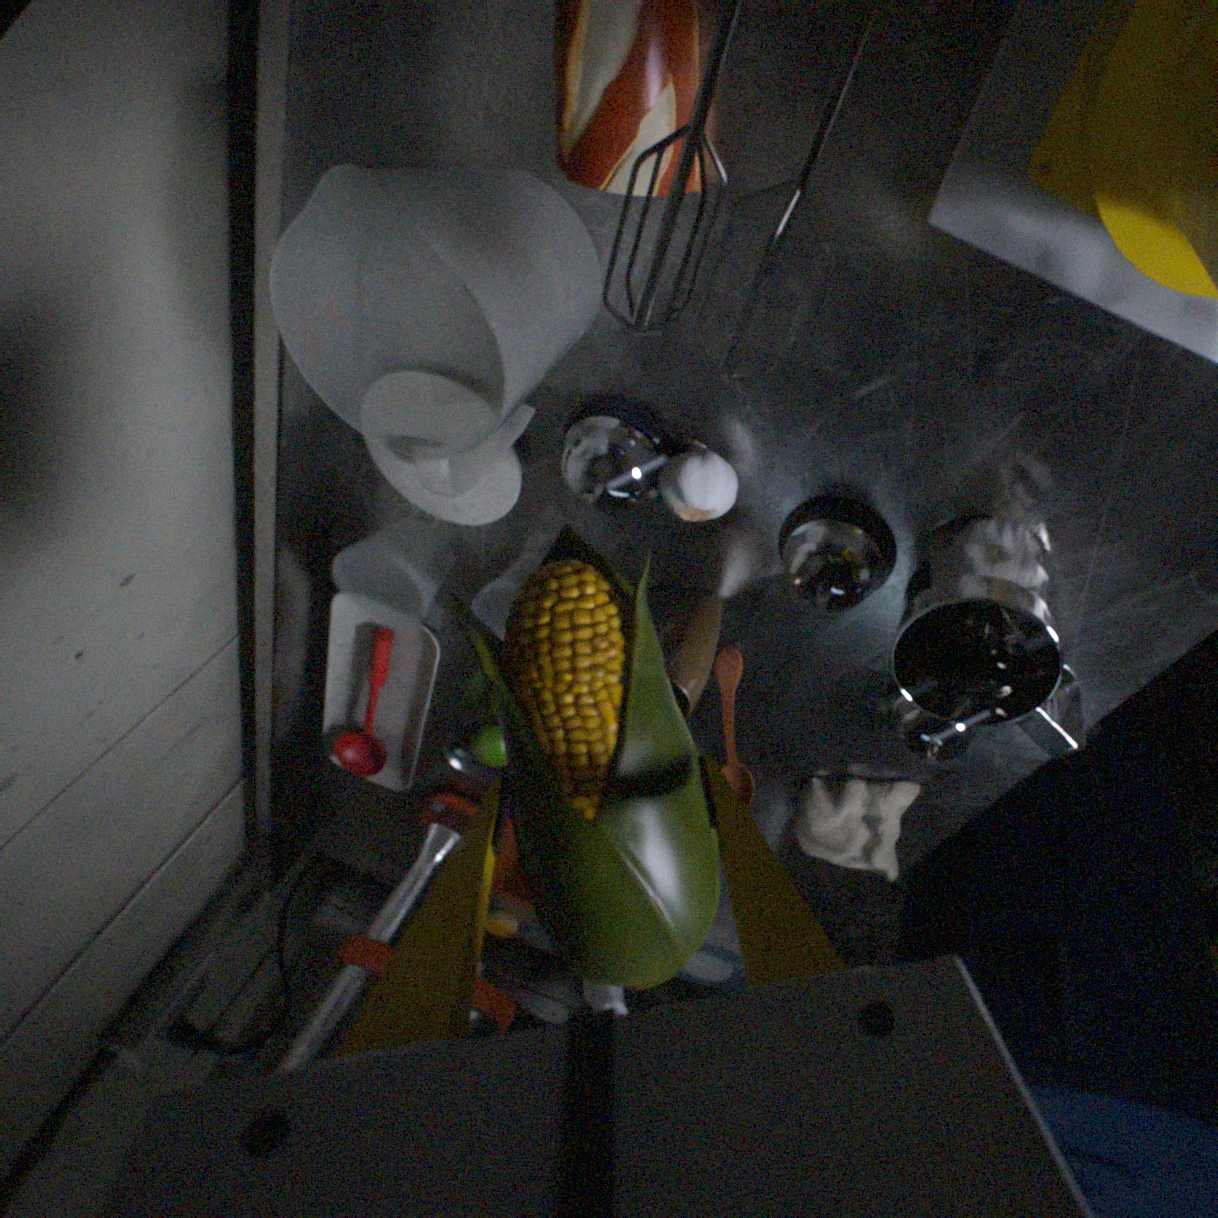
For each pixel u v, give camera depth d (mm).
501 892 971
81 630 475
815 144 271
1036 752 651
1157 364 433
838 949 2677
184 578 549
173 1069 1107
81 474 414
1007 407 466
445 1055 128
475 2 384
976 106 358
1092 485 488
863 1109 121
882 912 2467
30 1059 678
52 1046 709
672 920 241
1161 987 1226
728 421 508
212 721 697
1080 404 456
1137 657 567
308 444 535
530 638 224
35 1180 808
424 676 734
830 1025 135
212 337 456
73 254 345
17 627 424
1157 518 494
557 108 373
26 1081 690
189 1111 118
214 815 803
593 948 238
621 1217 106
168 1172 110
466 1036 169
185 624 579
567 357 500
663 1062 128
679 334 476
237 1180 109
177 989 861
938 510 521
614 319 477
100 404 403
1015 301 427
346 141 416
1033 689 507
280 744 763
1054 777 1552
